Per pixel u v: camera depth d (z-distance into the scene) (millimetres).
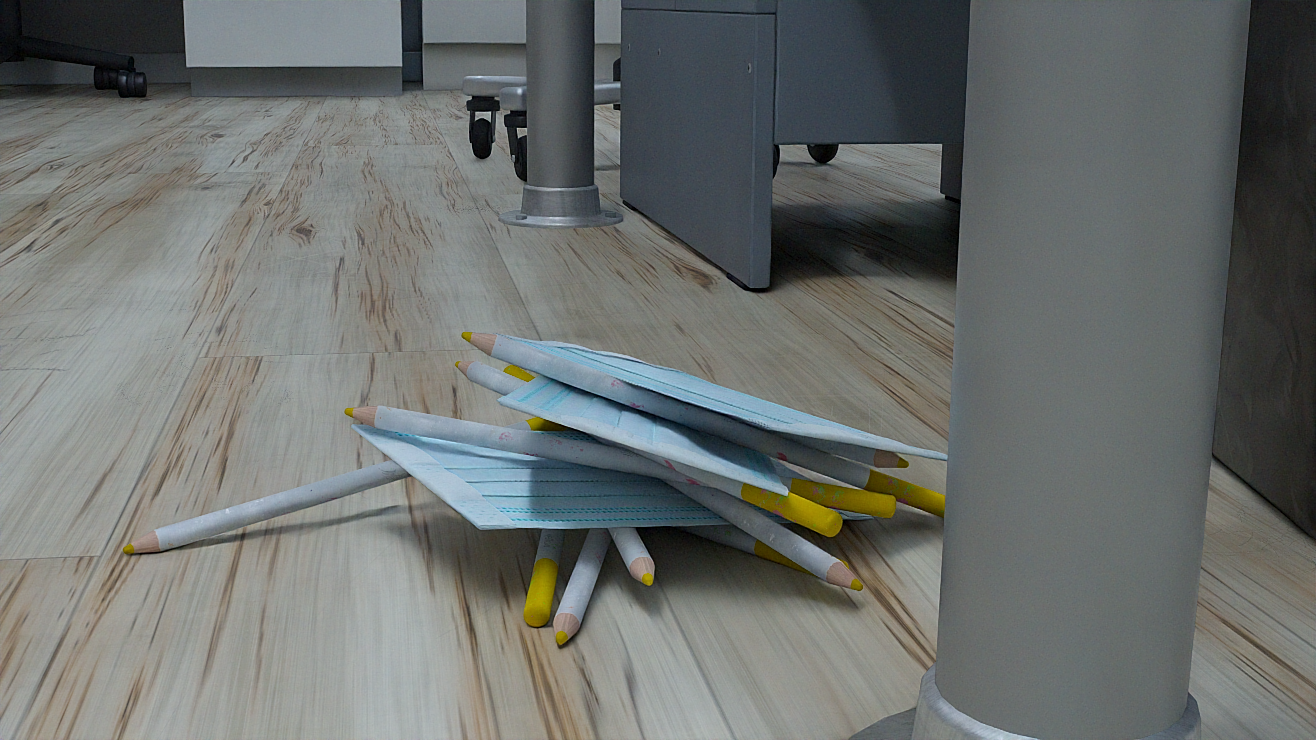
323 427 726
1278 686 457
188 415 745
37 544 567
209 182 1680
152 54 3599
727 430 586
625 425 532
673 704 444
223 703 441
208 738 420
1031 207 332
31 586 526
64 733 421
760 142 1042
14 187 1631
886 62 1047
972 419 353
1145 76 318
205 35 3040
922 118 1061
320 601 517
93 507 609
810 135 1048
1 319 962
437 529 589
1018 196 334
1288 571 551
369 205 1501
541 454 560
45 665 464
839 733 427
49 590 523
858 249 1262
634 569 506
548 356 575
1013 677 354
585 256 1214
